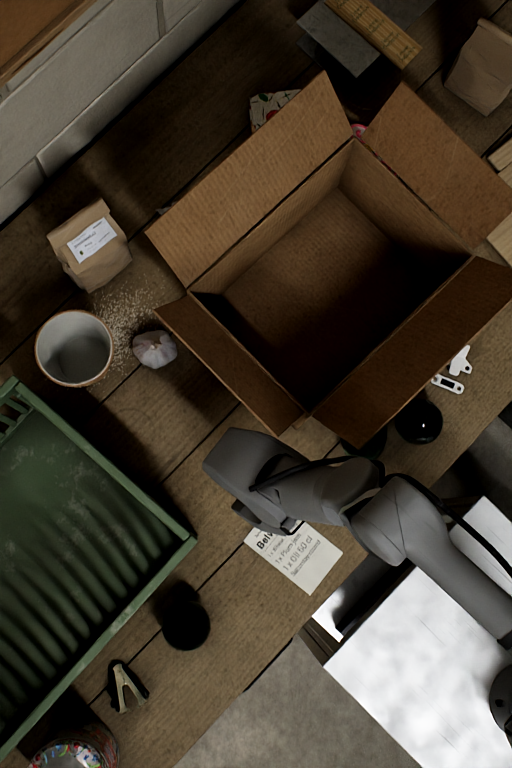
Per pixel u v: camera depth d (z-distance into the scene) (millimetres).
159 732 1410
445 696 1431
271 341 1495
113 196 1514
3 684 1398
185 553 1232
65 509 1437
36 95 1289
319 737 2244
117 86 1470
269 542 1456
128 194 1516
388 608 1443
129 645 1424
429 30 1586
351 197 1519
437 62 1579
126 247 1426
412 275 1524
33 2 1095
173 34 1488
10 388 1246
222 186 1248
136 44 1413
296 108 1258
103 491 1444
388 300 1516
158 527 1442
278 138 1264
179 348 1488
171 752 1408
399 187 1347
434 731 1423
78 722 1376
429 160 1294
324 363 1496
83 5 1168
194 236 1259
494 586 995
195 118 1540
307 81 1561
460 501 1579
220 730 2232
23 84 1244
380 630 1437
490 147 1570
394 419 1495
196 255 1275
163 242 1235
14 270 1489
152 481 1458
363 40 1509
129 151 1526
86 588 1423
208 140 1537
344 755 2242
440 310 1285
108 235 1367
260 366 1290
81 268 1375
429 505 1021
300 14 1575
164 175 1524
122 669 1405
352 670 1427
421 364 1235
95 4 1231
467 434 1499
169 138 1533
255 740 2234
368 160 1360
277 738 2237
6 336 1474
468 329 1233
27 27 1125
